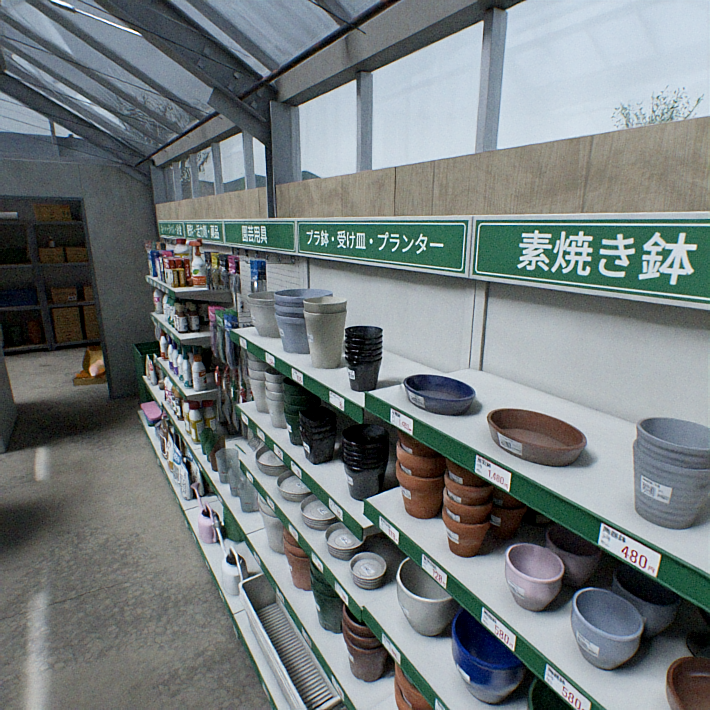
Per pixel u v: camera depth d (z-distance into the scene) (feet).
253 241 7.042
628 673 2.098
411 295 4.240
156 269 10.012
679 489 1.678
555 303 3.013
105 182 14.171
